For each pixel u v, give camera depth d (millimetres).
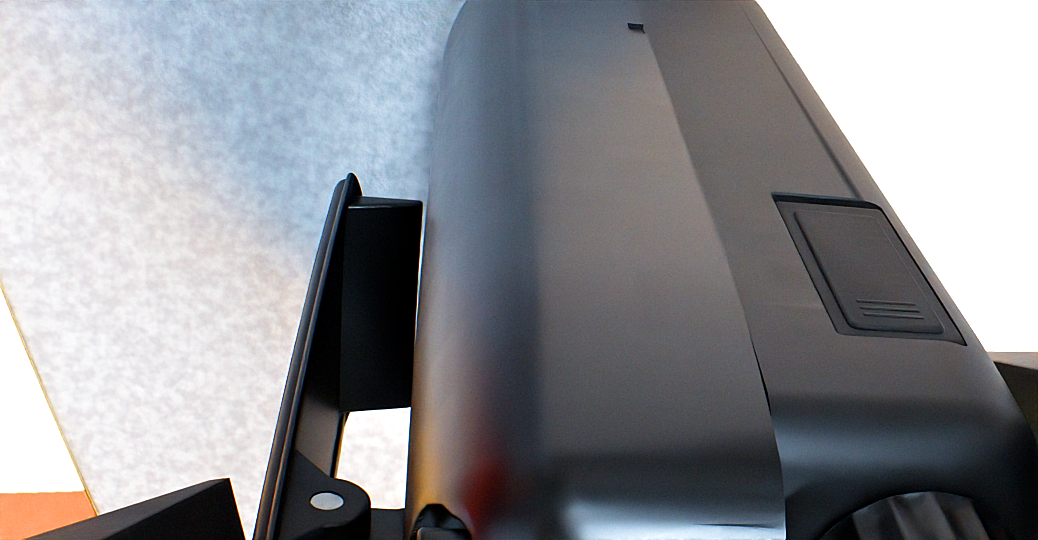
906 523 74
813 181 105
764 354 79
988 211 185
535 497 66
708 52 131
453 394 75
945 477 77
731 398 74
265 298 161
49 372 156
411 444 80
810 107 122
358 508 84
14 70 141
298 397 92
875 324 85
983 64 176
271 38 149
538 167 95
